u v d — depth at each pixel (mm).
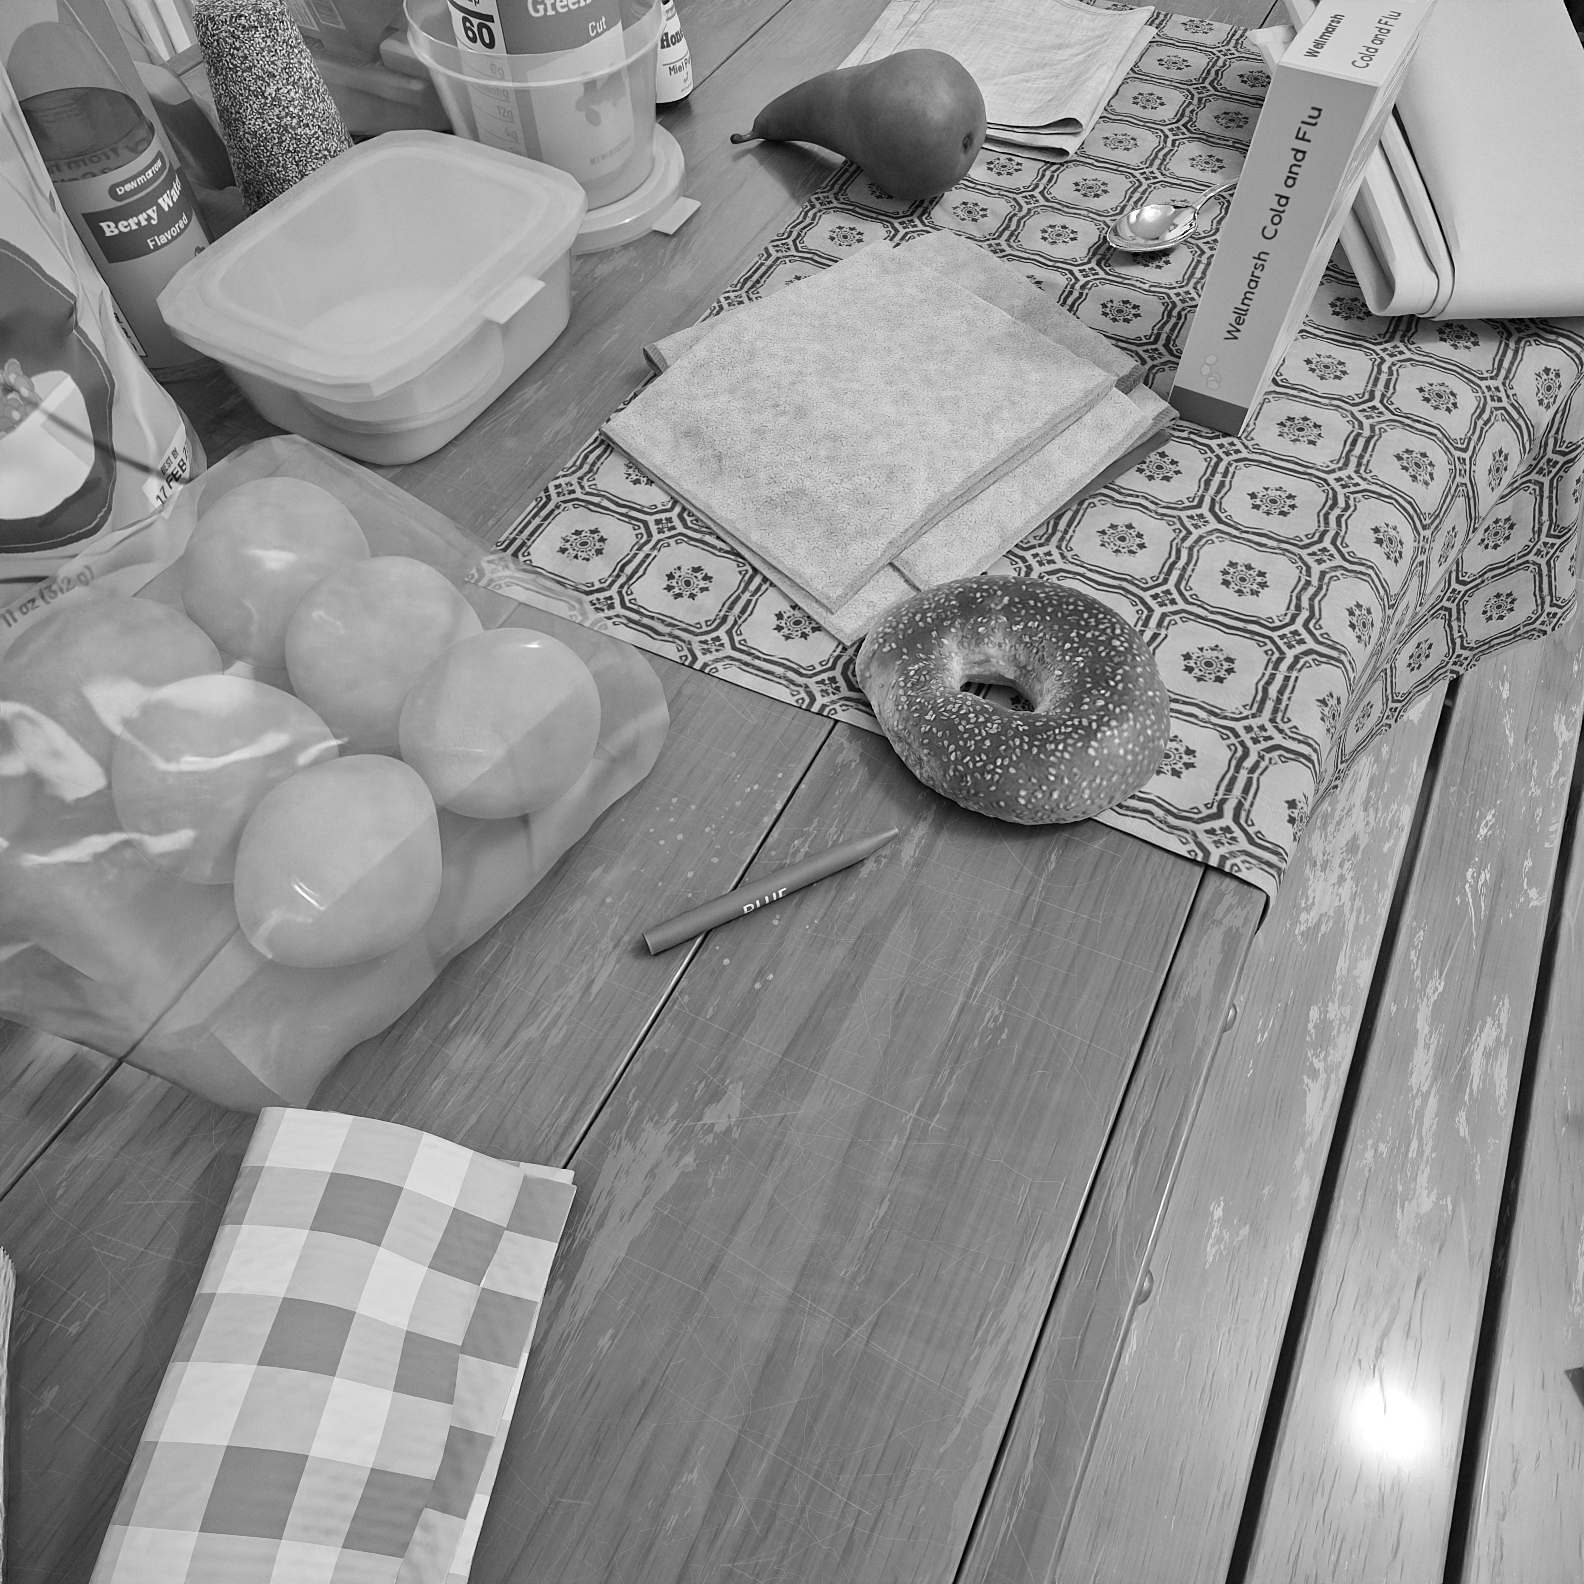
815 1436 280
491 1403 275
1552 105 527
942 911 358
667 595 432
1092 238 559
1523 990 684
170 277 468
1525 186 508
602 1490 274
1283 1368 588
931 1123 321
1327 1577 529
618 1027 338
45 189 381
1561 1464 553
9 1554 270
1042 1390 285
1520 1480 549
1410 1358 577
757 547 439
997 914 357
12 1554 270
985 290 505
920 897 361
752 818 378
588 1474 276
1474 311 495
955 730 363
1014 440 444
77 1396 287
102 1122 324
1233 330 444
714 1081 328
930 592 401
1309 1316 588
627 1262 302
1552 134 521
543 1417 282
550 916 359
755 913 358
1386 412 484
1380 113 403
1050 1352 289
